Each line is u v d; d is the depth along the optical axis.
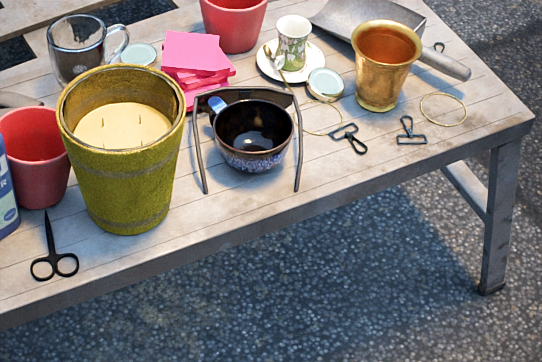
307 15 1.437
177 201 1.161
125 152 0.974
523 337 1.644
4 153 1.017
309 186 1.190
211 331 1.618
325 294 1.688
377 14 1.405
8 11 1.971
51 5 1.992
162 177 1.046
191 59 1.258
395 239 1.786
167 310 1.642
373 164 1.224
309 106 1.293
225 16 1.289
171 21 1.972
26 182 1.080
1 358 1.546
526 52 2.217
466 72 1.288
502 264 1.639
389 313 1.667
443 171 1.609
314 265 1.732
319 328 1.637
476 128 1.285
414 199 1.860
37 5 1.990
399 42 1.274
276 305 1.665
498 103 1.326
